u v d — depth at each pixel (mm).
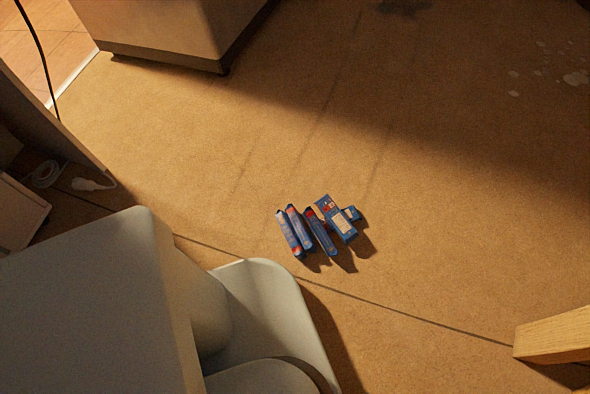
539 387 514
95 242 323
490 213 684
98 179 827
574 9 1023
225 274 600
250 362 373
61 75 1078
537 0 1053
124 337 274
